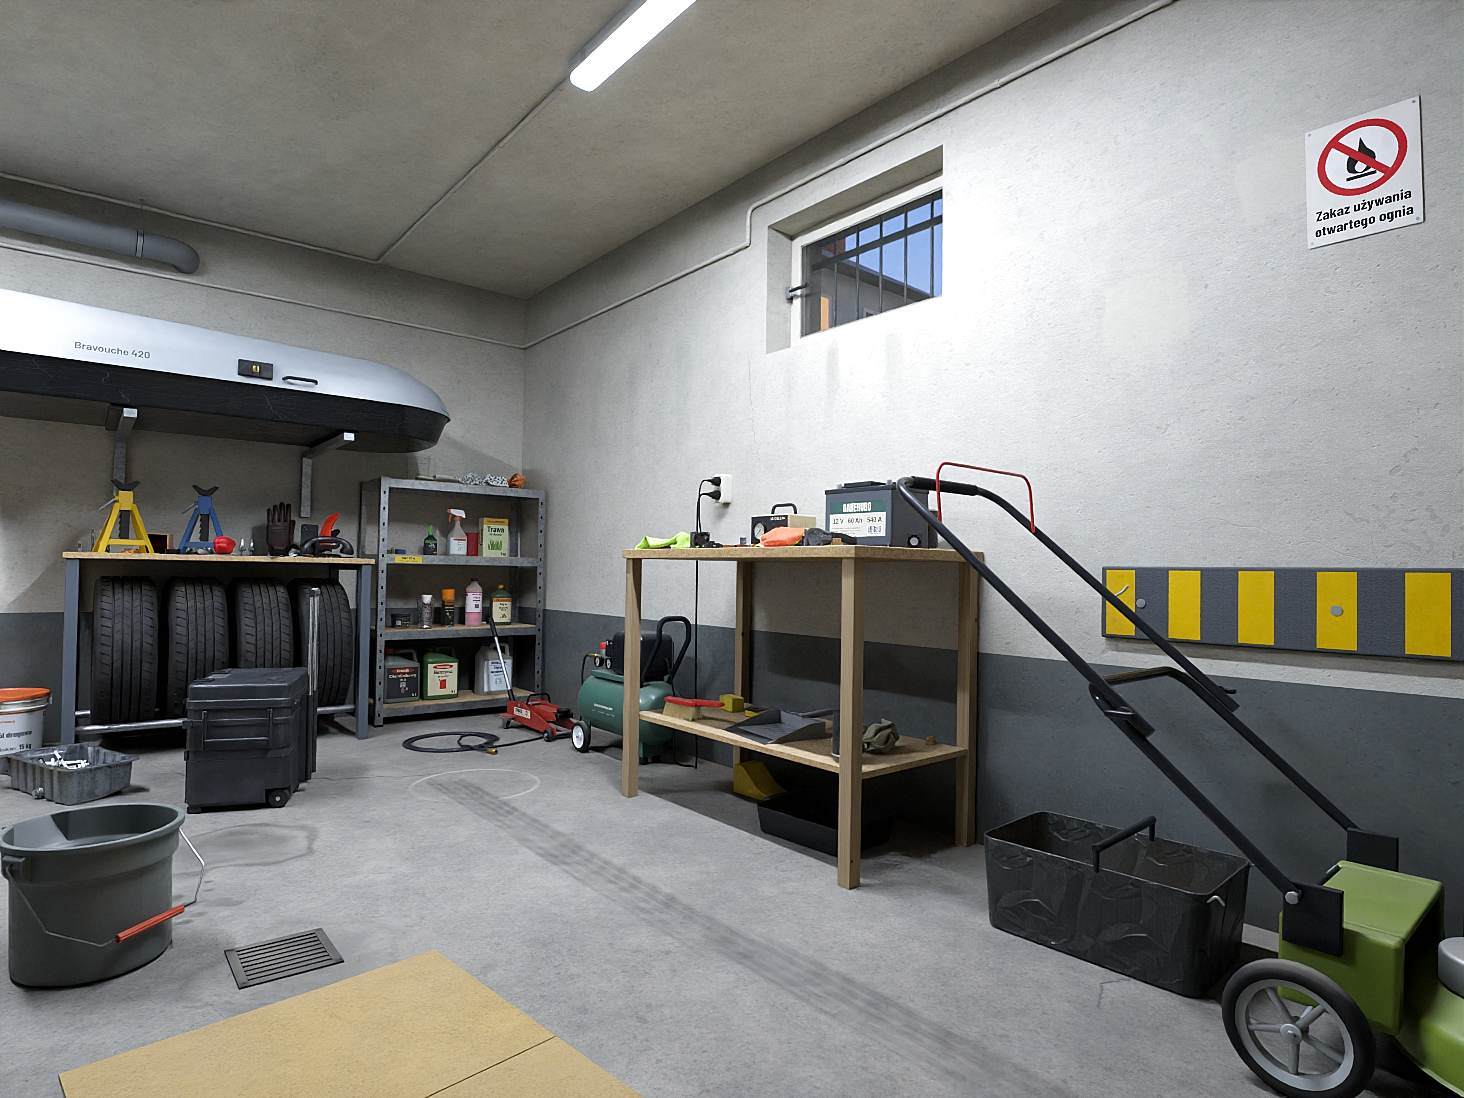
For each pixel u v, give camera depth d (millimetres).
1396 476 1573
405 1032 1292
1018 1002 1425
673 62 2459
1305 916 1213
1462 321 1498
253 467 3773
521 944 1622
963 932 1710
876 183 2705
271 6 2209
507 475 4599
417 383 3520
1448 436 1511
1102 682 1455
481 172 3170
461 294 4431
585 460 4084
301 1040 1259
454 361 4404
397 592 4199
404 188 3309
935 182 2596
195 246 3621
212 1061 1195
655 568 3573
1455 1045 1068
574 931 1687
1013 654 2218
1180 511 1891
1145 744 1391
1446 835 1494
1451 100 1513
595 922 1733
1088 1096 1161
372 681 4113
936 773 2401
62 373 2695
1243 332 1795
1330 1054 1119
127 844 1431
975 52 2361
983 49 2340
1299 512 1702
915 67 2460
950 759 2364
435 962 1529
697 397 3371
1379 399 1598
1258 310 1772
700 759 3266
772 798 2440
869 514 2224
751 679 3057
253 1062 1197
